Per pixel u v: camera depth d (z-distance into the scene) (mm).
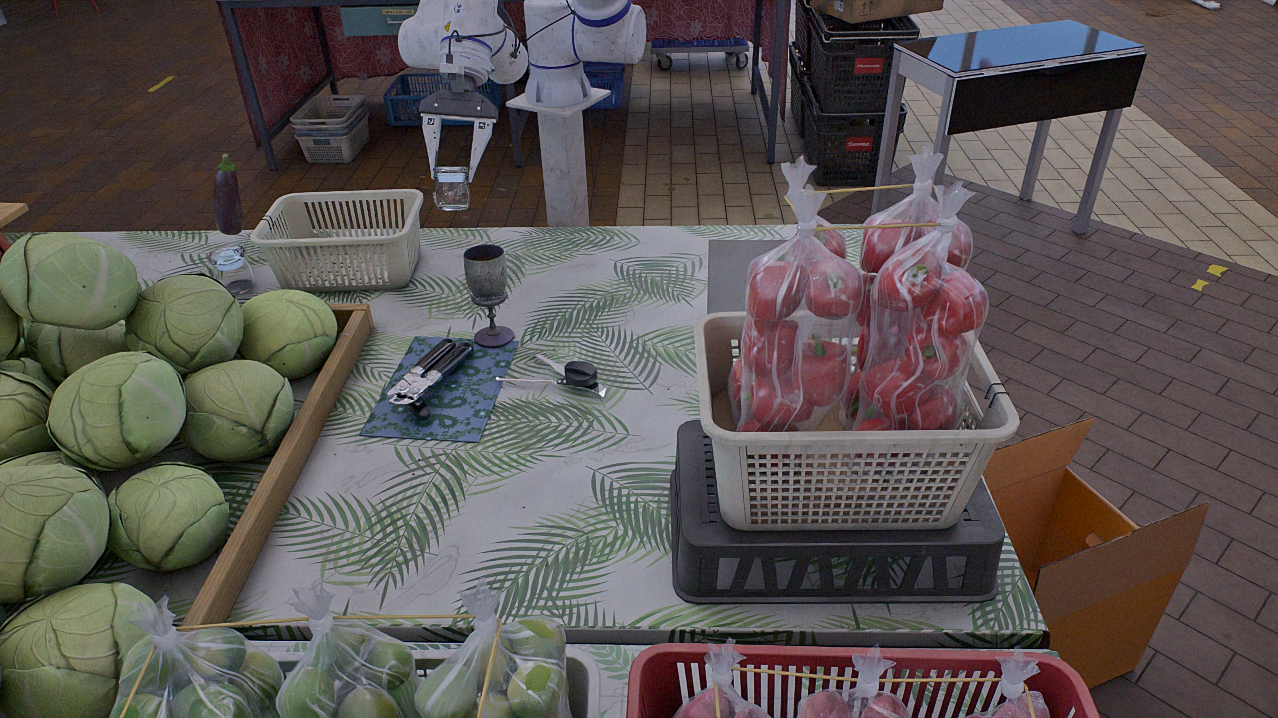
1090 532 1979
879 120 3895
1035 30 3410
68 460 1140
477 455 1300
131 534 1065
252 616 1070
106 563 1147
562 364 1484
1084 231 3653
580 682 884
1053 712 865
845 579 1090
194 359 1292
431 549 1150
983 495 1071
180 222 3990
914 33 3663
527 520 1187
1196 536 1722
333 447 1324
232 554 1089
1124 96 3283
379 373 1477
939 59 3147
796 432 917
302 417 1308
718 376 1143
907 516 1007
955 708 896
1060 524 2064
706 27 5046
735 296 1186
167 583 1116
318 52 5176
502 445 1317
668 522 1177
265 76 4492
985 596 1055
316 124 4648
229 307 1333
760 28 5032
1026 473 1951
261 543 1156
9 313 1232
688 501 1077
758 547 1019
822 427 1086
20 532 935
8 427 1149
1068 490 2014
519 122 4428
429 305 1653
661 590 1084
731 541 1021
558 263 1771
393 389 1381
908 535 1021
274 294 1449
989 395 979
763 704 953
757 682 893
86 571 1003
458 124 4908
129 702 677
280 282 1691
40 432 1175
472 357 1505
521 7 5006
